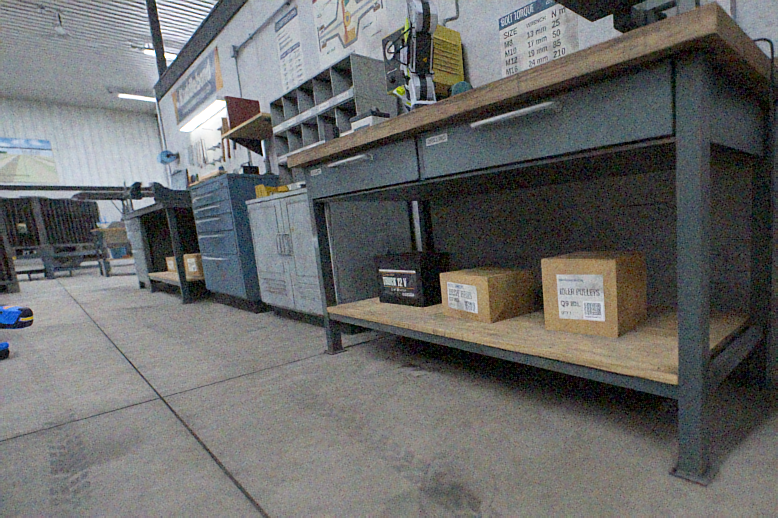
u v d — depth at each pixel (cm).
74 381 181.1
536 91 97.2
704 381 87.0
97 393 164.7
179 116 556.6
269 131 358.2
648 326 128.4
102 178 1604.2
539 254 197.5
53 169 1508.2
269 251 275.3
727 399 126.0
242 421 131.9
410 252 195.3
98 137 1591.2
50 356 225.2
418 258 175.8
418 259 175.9
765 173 123.4
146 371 188.9
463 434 115.2
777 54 126.4
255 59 373.7
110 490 99.2
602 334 120.8
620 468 95.3
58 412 148.1
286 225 251.1
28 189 1468.9
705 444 89.5
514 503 85.8
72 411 148.3
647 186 158.7
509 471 96.9
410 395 144.0
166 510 90.6
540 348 113.4
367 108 229.3
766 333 129.6
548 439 109.8
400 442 113.0
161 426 131.9
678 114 81.0
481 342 128.2
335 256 220.8
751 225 127.9
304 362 187.9
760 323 130.2
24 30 1002.6
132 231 497.7
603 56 83.9
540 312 156.7
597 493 87.3
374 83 231.7
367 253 233.3
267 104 371.5
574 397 134.2
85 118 1563.7
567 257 129.1
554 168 115.4
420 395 143.4
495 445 108.5
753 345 121.2
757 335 124.3
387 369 171.8
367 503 88.7
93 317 338.7
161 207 364.7
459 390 145.6
